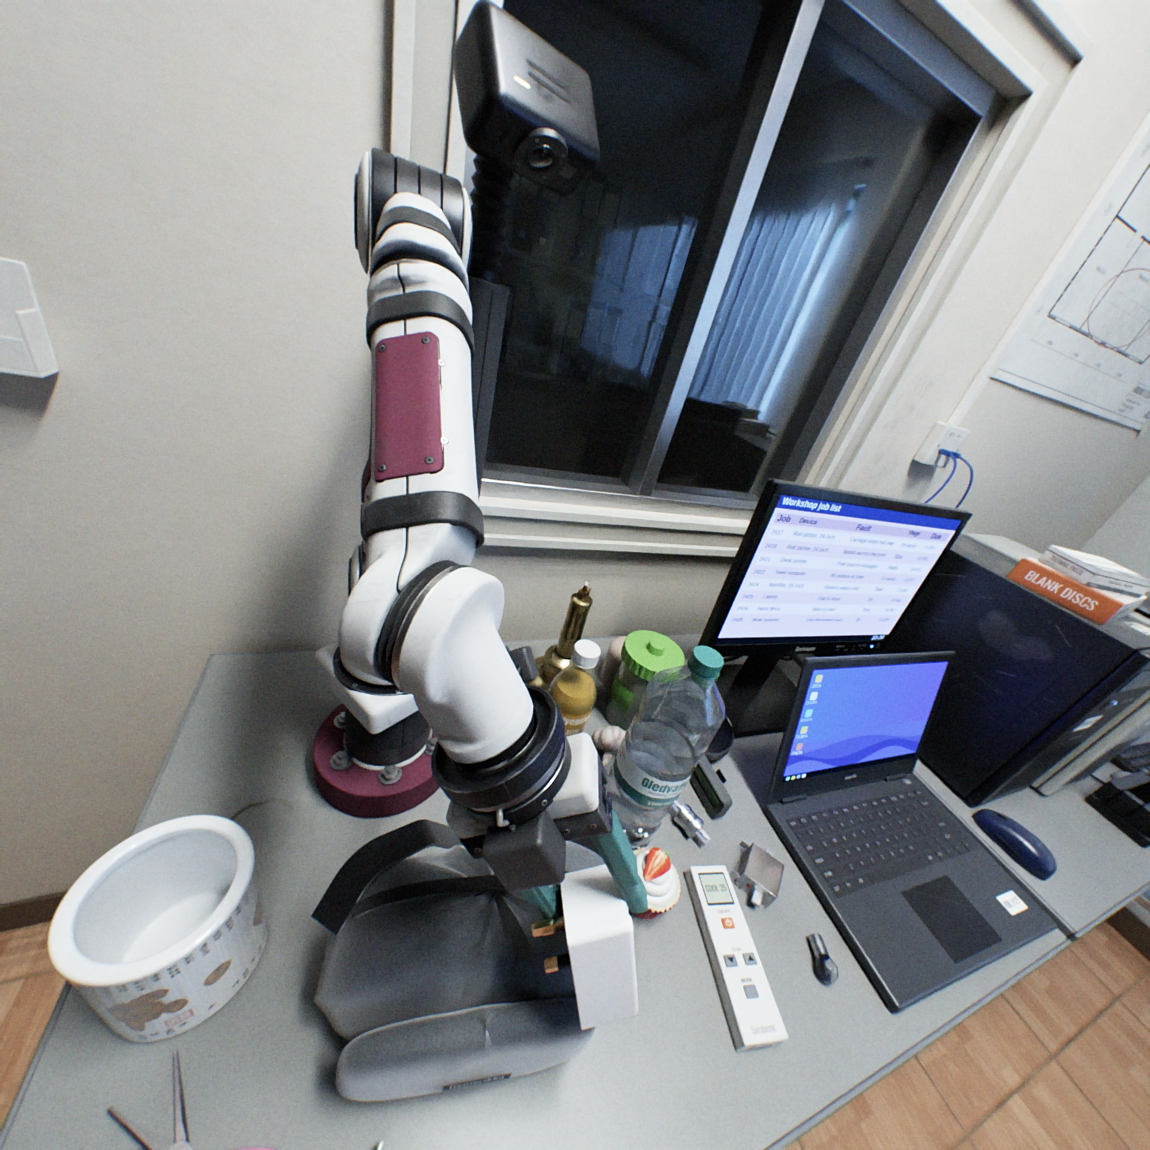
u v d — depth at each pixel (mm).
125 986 301
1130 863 780
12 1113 316
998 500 1255
